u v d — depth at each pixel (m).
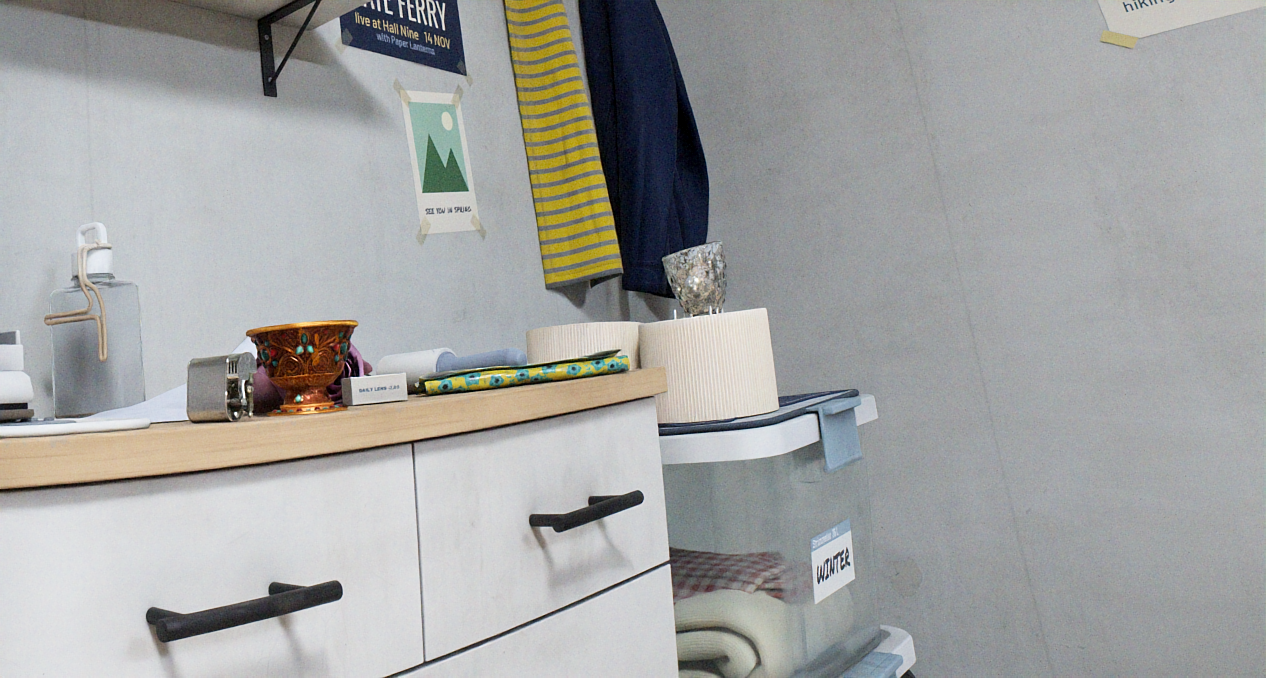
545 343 1.081
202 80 1.247
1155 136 1.144
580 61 1.755
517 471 0.730
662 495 0.835
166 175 1.179
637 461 0.824
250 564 0.580
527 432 0.747
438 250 1.401
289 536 0.601
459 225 1.439
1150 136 1.149
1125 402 1.140
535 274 1.515
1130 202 1.160
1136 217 1.153
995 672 1.220
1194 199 1.104
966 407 1.304
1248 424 1.038
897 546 1.359
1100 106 1.200
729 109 1.748
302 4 1.266
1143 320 1.134
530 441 0.747
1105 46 1.202
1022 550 1.215
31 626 0.500
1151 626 1.089
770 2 1.690
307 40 1.366
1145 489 1.111
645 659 0.766
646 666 0.764
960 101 1.367
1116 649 1.114
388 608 0.627
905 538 1.351
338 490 0.631
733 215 1.714
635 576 0.795
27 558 0.510
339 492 0.631
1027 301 1.252
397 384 0.785
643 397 0.862
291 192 1.276
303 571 0.599
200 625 0.503
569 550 0.742
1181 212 1.114
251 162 1.254
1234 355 1.056
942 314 1.354
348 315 1.274
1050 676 1.167
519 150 1.573
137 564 0.542
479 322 1.411
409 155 1.419
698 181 1.688
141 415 0.799
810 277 1.561
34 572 0.510
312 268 1.262
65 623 0.510
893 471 1.384
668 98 1.605
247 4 1.270
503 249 1.485
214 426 0.582
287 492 0.609
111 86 1.171
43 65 1.130
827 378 1.506
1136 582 1.107
